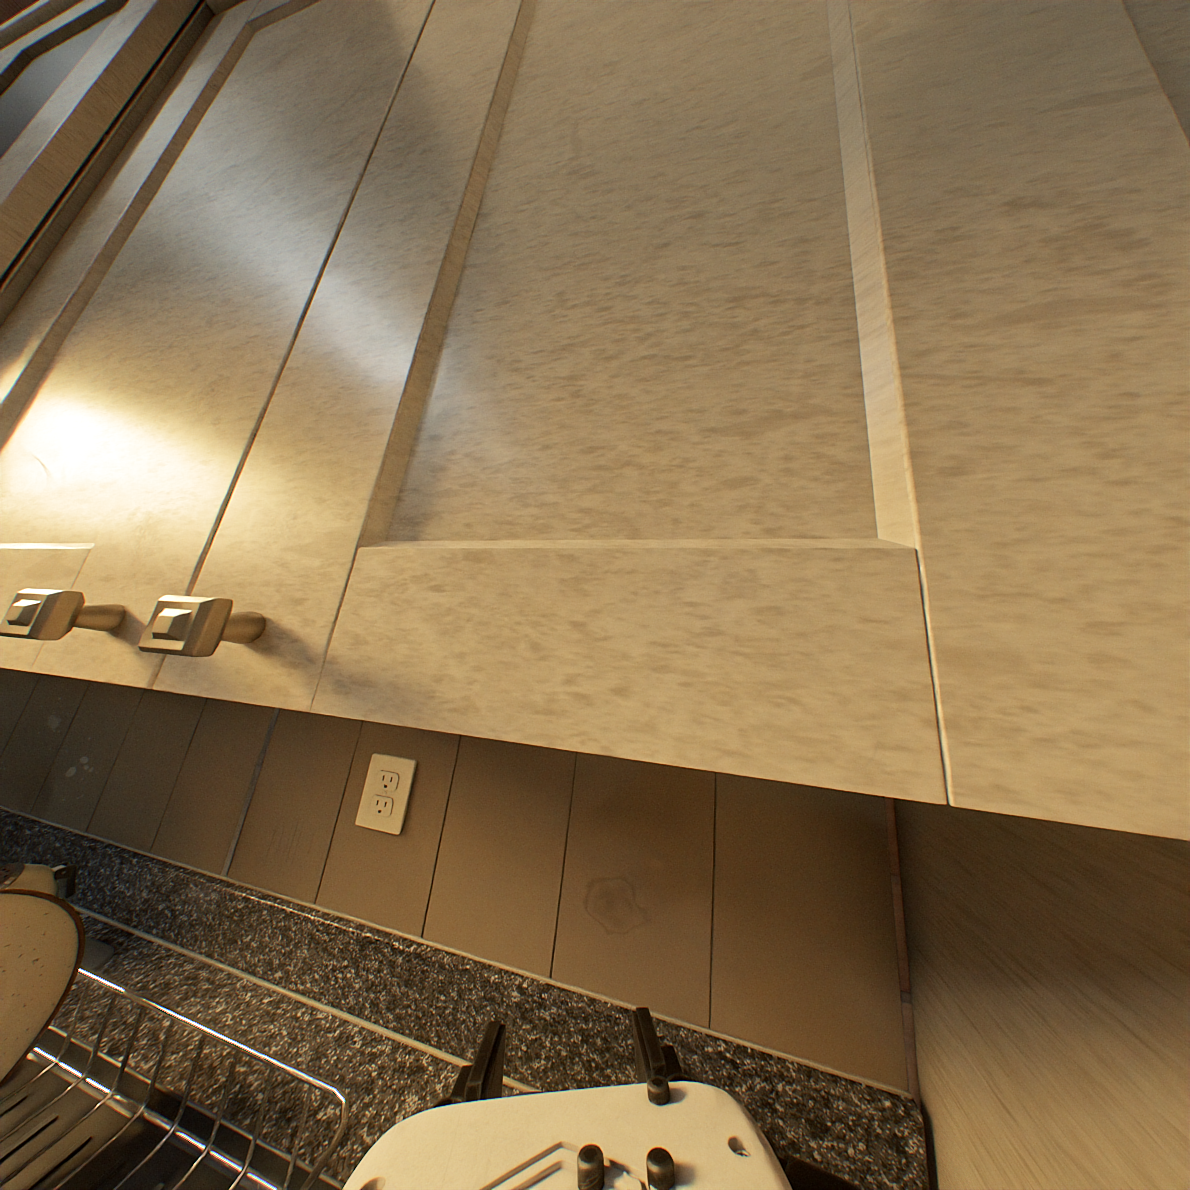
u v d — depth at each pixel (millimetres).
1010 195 121
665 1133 84
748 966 337
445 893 415
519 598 122
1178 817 74
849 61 161
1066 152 121
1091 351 102
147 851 524
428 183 210
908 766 86
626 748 102
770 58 180
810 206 148
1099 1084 176
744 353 136
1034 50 135
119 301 282
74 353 274
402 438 162
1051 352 104
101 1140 286
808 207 148
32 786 613
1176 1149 149
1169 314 100
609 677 108
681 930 356
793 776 91
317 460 165
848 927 329
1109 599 86
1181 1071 149
